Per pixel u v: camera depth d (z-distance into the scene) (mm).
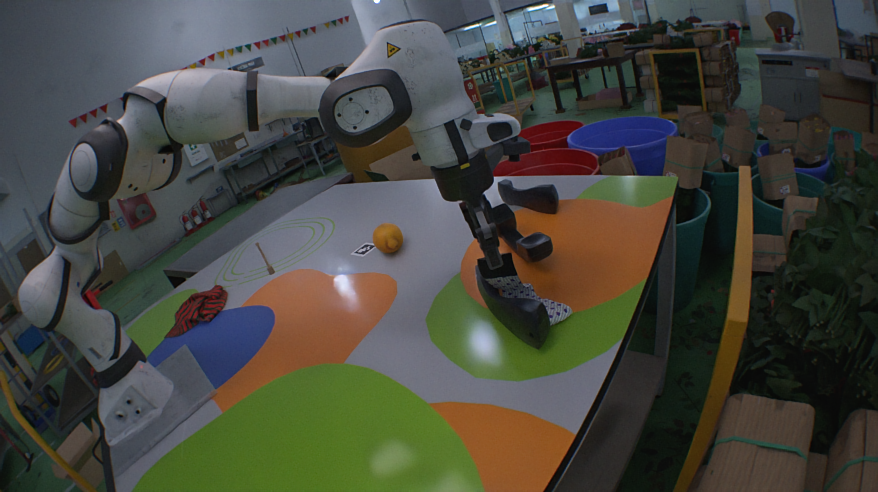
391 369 582
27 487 1331
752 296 707
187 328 943
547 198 839
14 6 3001
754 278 766
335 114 412
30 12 3390
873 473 164
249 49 7221
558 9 9870
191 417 598
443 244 903
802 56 2122
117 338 577
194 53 6423
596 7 18367
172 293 1277
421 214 1117
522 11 18500
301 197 2409
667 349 1040
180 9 5944
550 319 537
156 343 932
